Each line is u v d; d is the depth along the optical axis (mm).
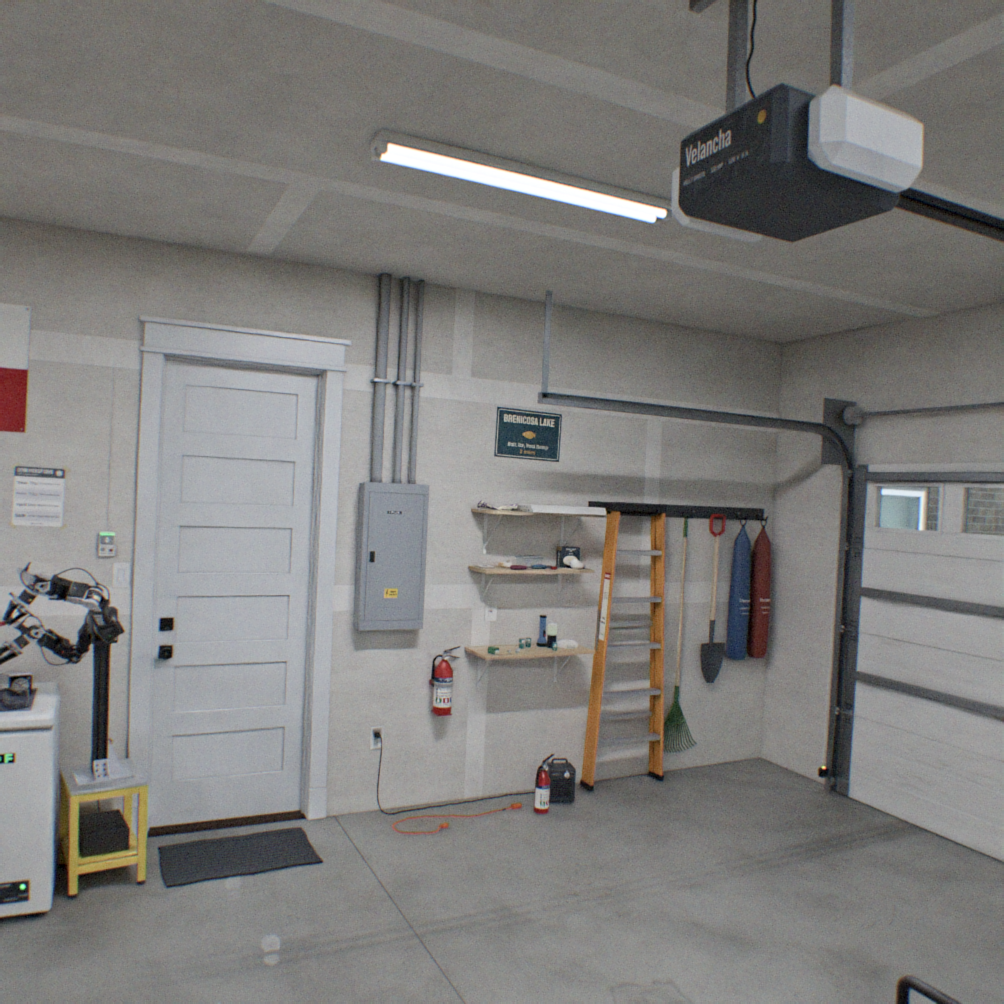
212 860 3873
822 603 5468
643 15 1950
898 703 4849
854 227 3368
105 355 3943
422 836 4303
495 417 4890
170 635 4206
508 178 2889
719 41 2044
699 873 4005
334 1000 2859
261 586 4406
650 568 5428
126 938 3165
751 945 3348
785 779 5449
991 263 3728
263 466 4403
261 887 3654
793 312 4933
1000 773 4260
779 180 1457
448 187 3163
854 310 4794
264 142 2802
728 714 5773
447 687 4665
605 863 4079
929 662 4674
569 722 5187
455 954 3198
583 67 2211
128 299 3981
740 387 5726
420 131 2668
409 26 2046
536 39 2083
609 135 2632
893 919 3593
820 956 3276
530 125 2588
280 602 4466
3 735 3179
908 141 1436
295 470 4468
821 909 3673
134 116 2621
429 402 4701
